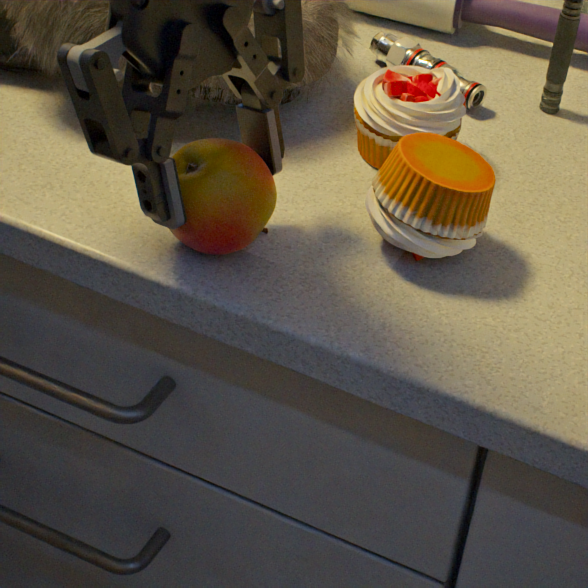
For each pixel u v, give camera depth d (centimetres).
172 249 72.2
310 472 77.5
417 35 93.8
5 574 96.9
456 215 71.0
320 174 79.3
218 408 77.8
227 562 85.4
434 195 70.4
